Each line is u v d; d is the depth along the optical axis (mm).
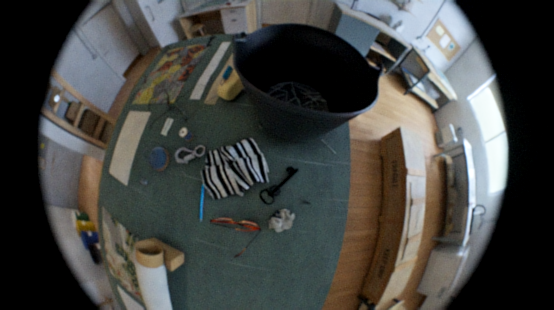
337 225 349
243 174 371
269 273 302
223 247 322
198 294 253
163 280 189
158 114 442
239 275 295
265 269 306
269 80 439
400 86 1840
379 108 1593
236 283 284
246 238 334
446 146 1384
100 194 310
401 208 871
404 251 669
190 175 380
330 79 396
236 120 438
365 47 1424
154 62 562
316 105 455
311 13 1511
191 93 472
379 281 707
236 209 358
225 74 368
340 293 879
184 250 306
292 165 400
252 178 351
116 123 429
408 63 1631
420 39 953
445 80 965
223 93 404
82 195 885
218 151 388
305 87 478
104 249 213
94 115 723
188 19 1379
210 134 421
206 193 367
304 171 396
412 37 1059
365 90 271
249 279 292
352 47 269
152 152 350
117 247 246
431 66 994
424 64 1059
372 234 1101
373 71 240
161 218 330
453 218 815
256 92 201
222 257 311
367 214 1174
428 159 1394
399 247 705
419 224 738
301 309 251
